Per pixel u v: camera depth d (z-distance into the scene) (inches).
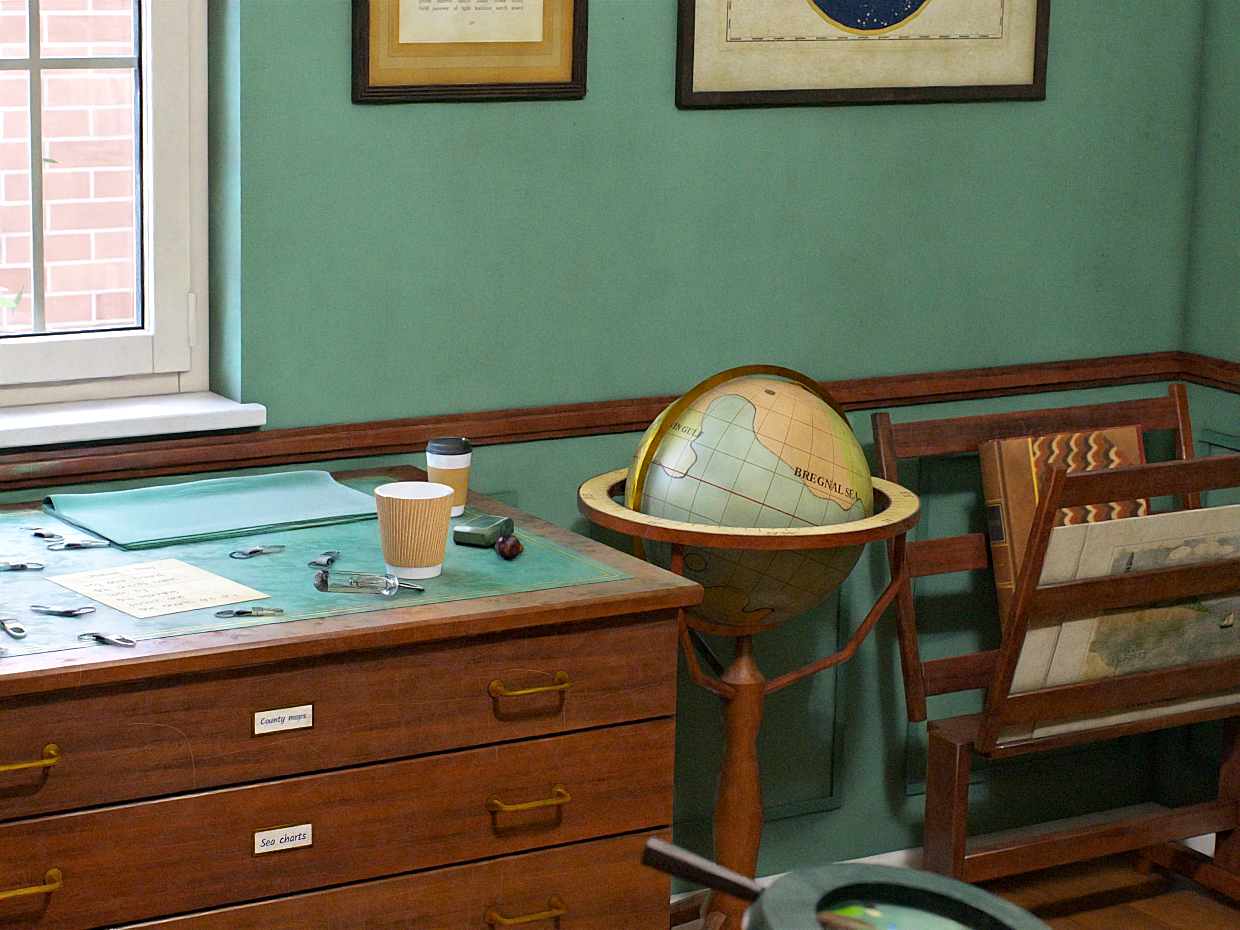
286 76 165.39
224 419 166.15
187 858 134.19
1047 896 202.54
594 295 179.25
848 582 193.93
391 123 169.52
